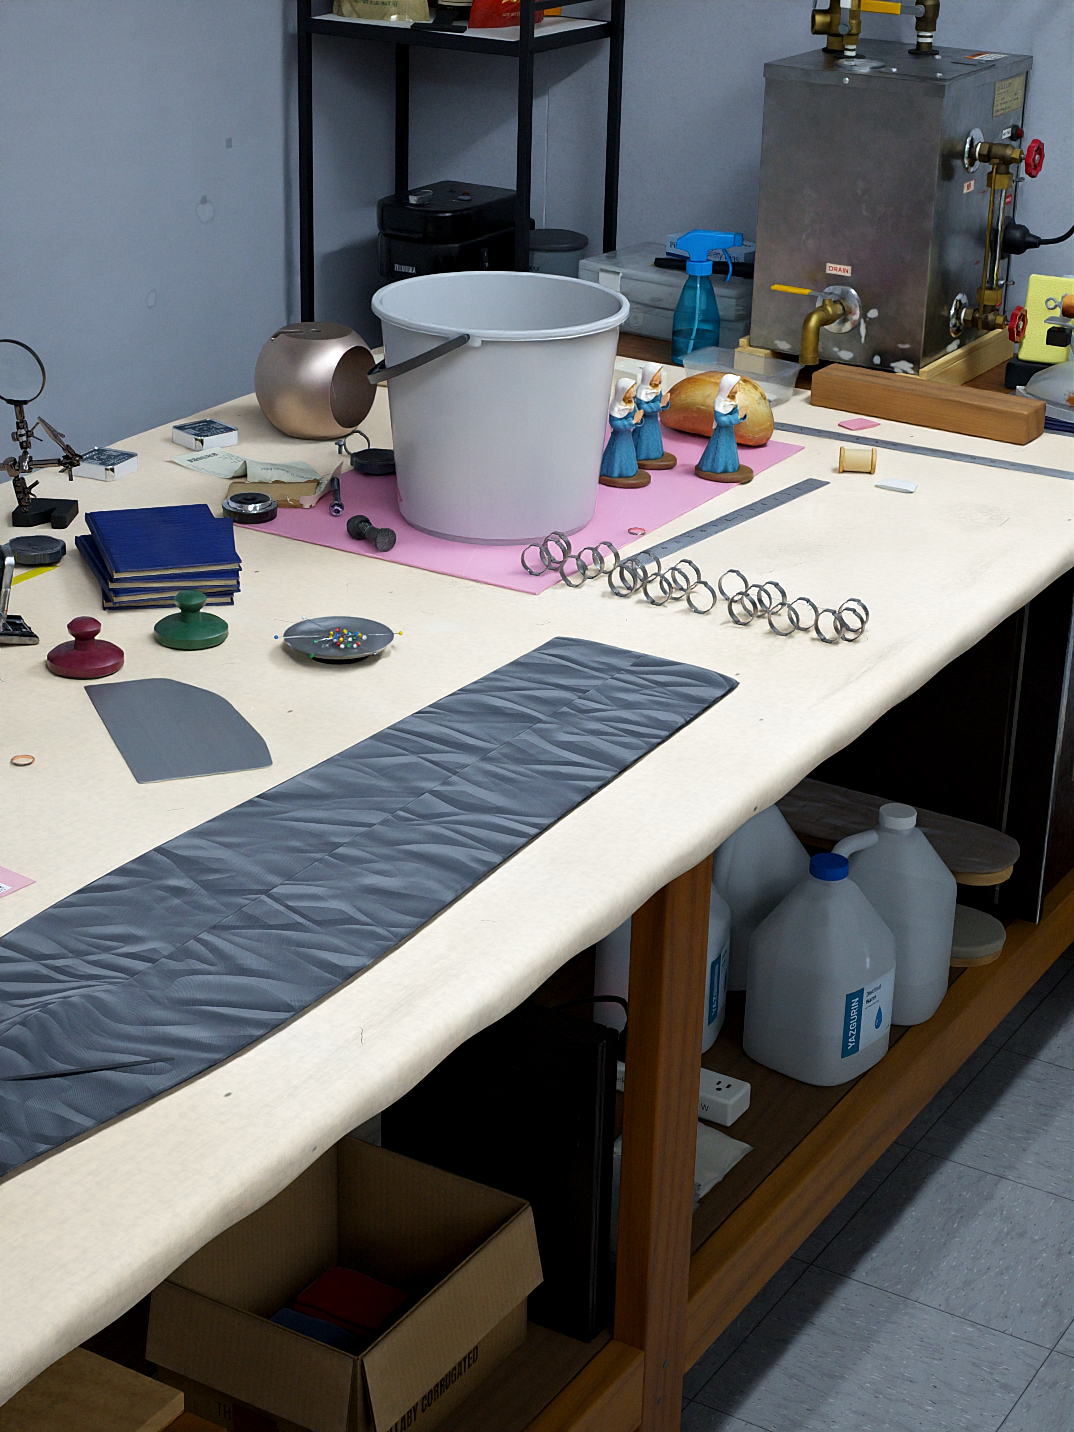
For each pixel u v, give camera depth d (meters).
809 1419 2.777
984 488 2.990
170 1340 2.314
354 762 2.191
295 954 1.866
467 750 2.219
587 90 3.854
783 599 2.566
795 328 3.403
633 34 3.783
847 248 3.326
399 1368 2.260
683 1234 2.513
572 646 2.453
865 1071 2.996
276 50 3.744
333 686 2.374
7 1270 1.515
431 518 2.752
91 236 3.483
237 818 2.082
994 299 3.359
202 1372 2.301
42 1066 1.704
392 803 2.115
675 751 2.254
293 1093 1.708
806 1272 3.029
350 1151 2.542
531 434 2.684
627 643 2.494
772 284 3.400
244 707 2.322
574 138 3.892
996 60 3.376
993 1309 2.971
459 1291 2.337
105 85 3.439
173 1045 1.742
